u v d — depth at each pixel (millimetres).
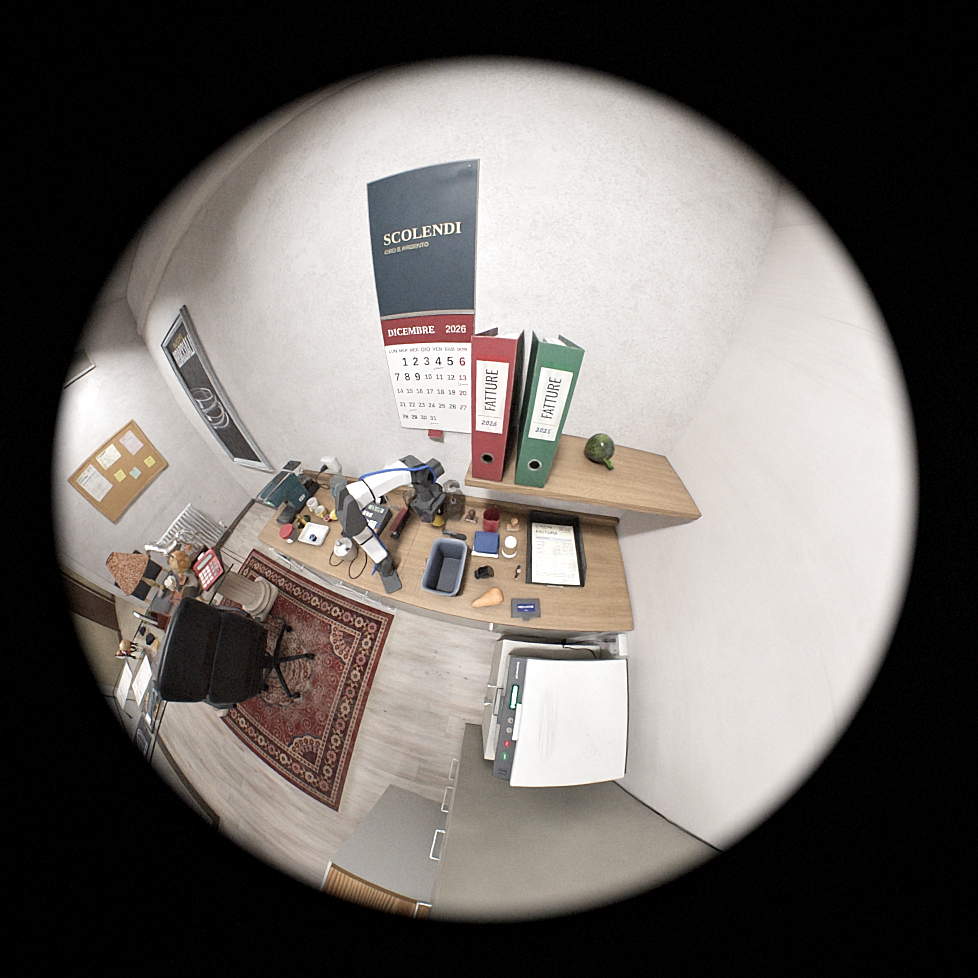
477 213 253
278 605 1233
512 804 237
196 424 992
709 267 195
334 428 830
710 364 368
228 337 456
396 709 904
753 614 214
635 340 409
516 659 580
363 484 499
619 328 400
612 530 951
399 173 163
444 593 613
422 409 698
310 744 575
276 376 631
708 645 301
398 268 362
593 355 474
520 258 329
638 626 614
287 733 570
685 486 538
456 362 558
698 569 424
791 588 146
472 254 332
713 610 329
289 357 566
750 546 272
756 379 249
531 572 798
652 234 201
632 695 478
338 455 968
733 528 332
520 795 278
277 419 830
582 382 539
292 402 737
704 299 258
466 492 1008
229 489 1600
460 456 844
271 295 369
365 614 1343
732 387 331
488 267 356
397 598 705
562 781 260
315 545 819
